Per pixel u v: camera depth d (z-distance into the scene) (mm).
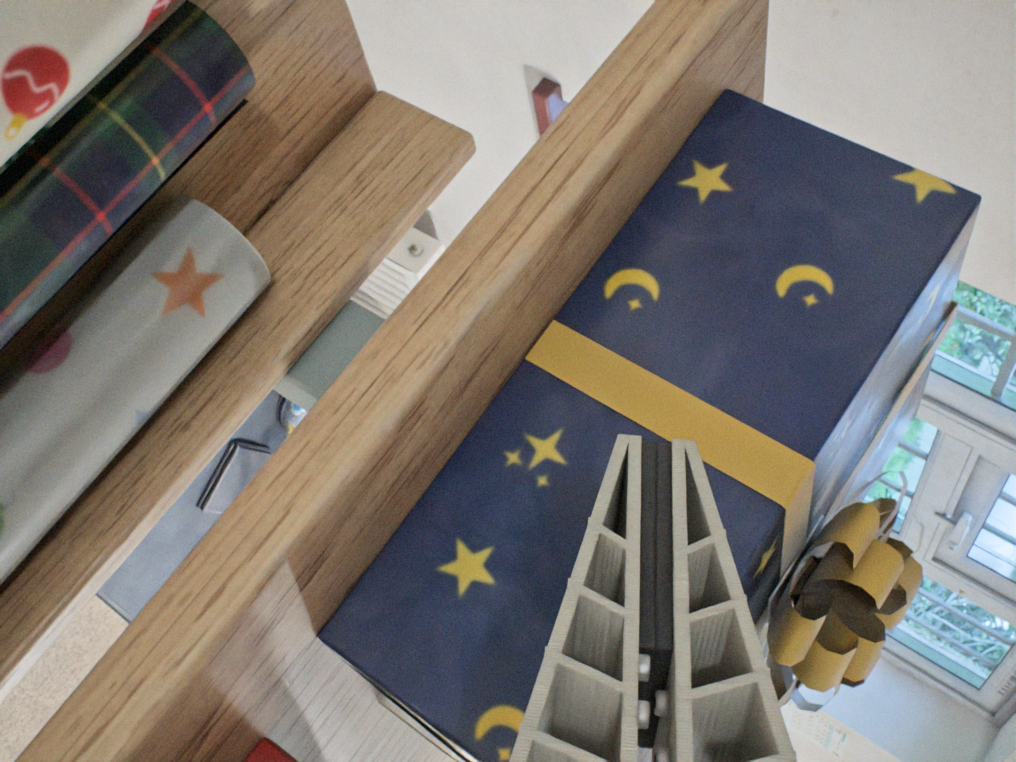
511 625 248
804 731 3052
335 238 438
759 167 287
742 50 298
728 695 124
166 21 343
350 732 298
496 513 260
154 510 399
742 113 295
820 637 287
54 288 336
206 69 345
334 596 254
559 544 254
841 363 260
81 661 2887
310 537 232
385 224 438
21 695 2756
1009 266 1150
